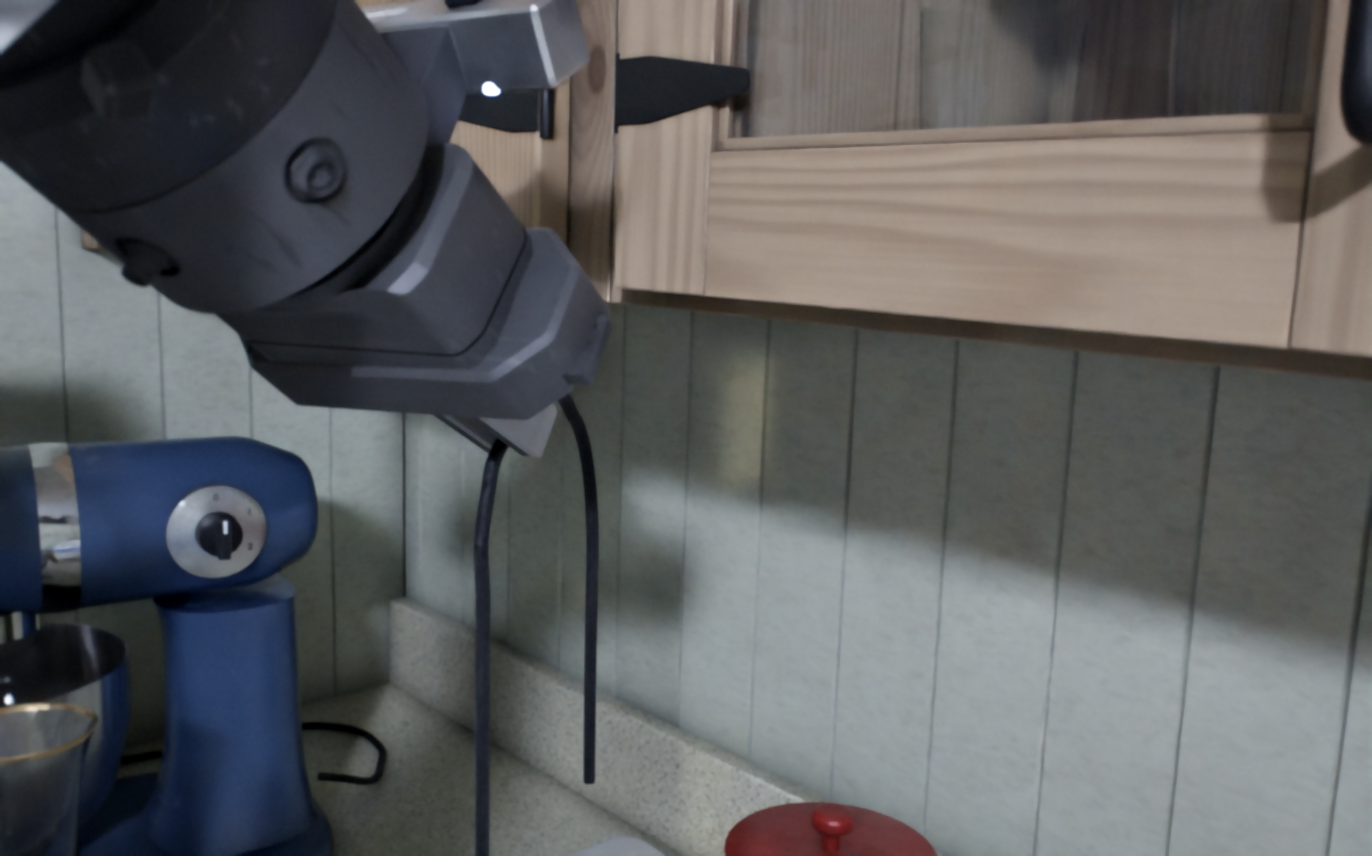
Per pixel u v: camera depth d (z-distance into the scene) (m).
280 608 0.928
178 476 0.878
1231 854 0.682
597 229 0.539
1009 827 0.790
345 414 1.281
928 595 0.822
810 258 0.422
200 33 0.247
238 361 1.195
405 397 0.364
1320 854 0.646
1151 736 0.711
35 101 0.248
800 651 0.915
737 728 0.974
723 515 0.965
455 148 0.330
